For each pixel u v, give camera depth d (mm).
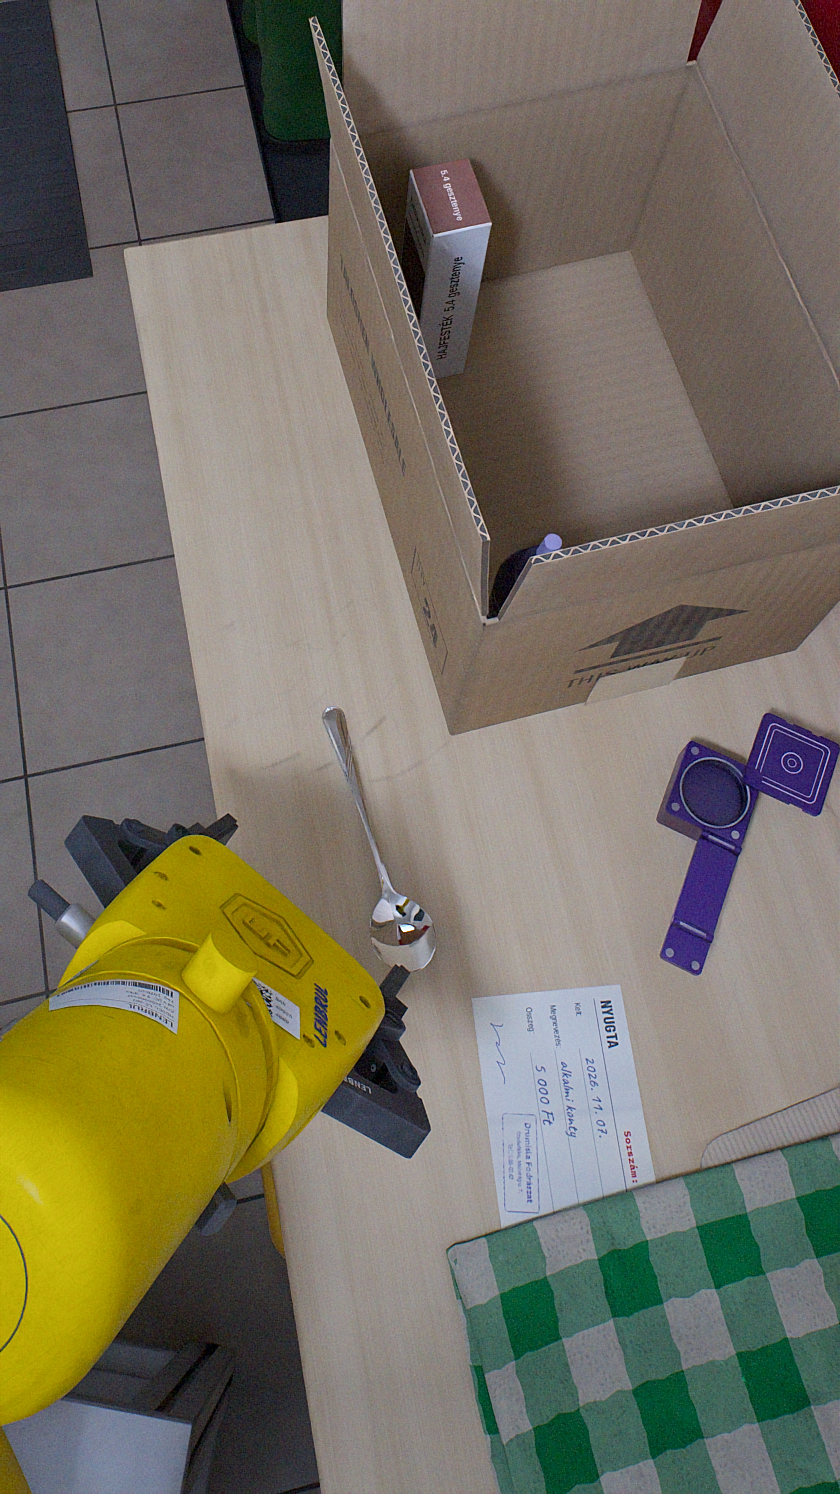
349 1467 731
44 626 1701
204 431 951
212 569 912
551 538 775
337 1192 775
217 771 861
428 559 806
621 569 663
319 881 837
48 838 1604
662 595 731
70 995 488
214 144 1986
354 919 829
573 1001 814
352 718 875
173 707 1665
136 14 2074
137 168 1967
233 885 614
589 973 820
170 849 615
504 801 857
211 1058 486
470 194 824
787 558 729
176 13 2076
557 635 746
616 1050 805
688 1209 766
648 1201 767
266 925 604
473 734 873
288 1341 1425
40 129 1985
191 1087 468
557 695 851
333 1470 730
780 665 894
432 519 770
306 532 923
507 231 949
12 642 1693
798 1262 761
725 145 828
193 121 2001
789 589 776
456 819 852
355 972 618
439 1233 769
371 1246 766
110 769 1635
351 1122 591
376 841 837
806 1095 799
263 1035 532
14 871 1590
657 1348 749
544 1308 750
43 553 1738
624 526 925
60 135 1982
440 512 743
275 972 574
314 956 606
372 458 923
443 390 961
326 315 989
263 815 851
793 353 801
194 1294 1439
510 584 819
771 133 777
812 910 837
